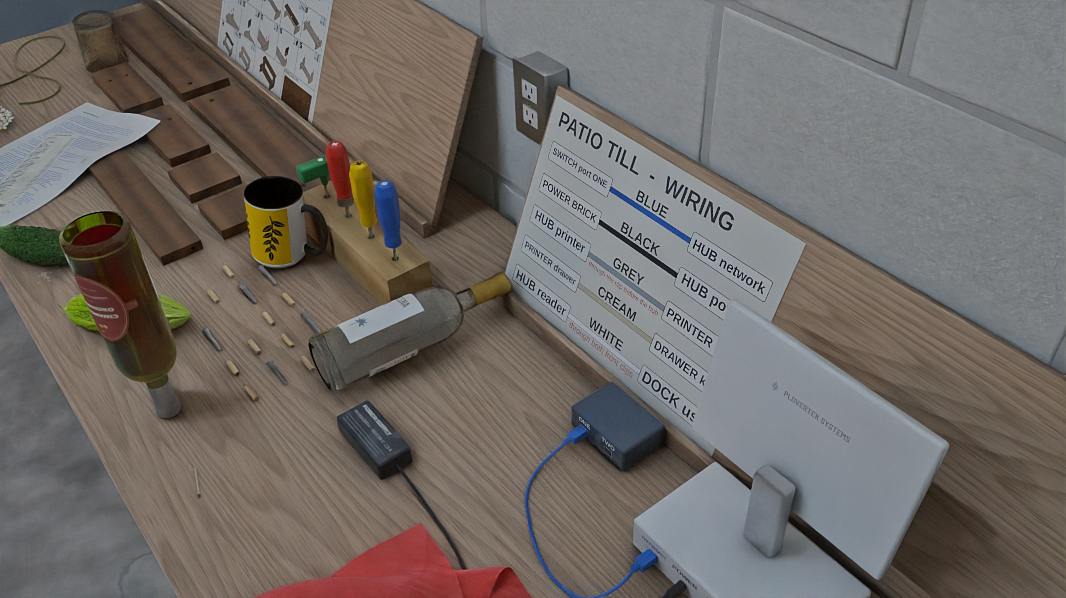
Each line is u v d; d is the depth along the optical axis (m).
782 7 0.950
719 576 0.992
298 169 1.445
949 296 0.940
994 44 0.790
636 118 1.215
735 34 1.016
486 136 1.550
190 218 1.590
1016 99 0.795
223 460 1.197
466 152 1.633
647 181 1.171
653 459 1.174
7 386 2.521
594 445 1.187
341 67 1.663
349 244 1.407
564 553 1.077
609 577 1.052
